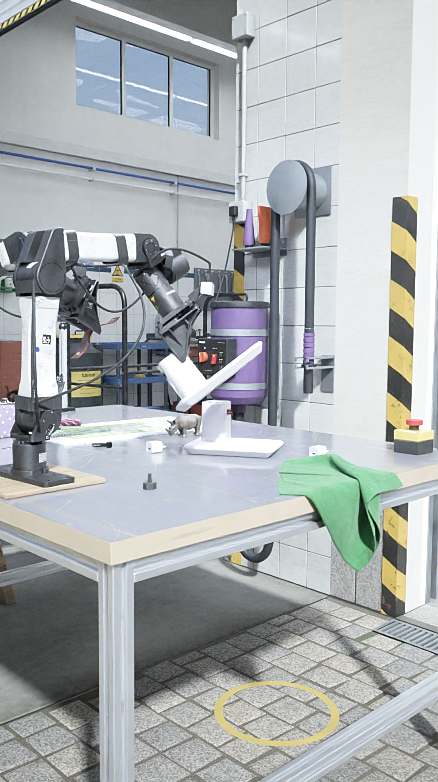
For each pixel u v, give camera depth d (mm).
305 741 1878
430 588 2831
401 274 2578
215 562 3290
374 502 1427
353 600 2816
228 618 2664
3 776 1735
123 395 3940
